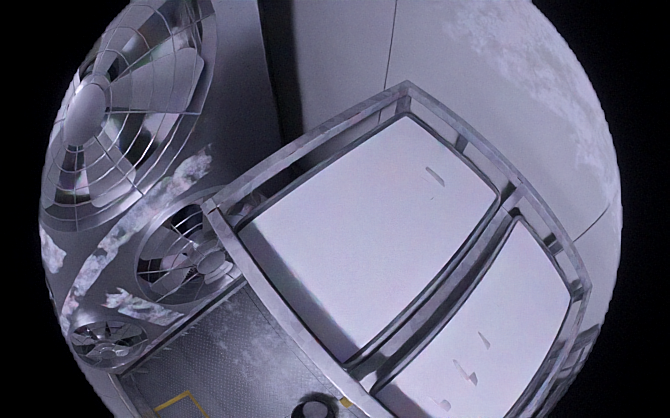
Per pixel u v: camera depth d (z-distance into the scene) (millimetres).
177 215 1134
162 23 460
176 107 602
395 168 601
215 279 1455
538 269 481
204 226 1073
